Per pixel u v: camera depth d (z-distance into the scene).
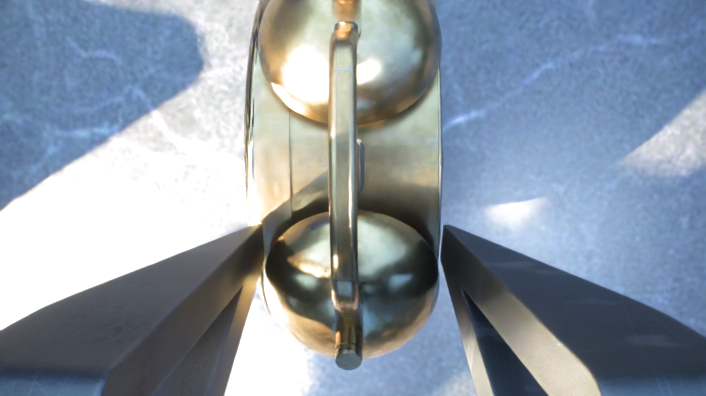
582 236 0.249
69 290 0.253
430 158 0.140
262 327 0.254
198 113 0.244
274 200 0.142
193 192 0.248
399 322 0.135
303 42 0.126
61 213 0.249
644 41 0.240
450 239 0.137
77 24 0.241
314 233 0.133
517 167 0.246
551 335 0.084
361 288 0.130
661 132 0.244
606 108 0.243
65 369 0.072
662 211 0.248
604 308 0.091
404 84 0.129
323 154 0.141
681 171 0.246
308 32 0.125
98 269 0.251
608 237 0.249
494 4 0.239
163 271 0.107
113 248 0.250
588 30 0.240
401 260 0.132
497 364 0.116
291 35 0.127
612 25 0.240
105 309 0.090
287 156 0.141
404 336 0.140
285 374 0.256
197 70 0.242
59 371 0.072
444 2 0.239
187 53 0.242
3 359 0.074
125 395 0.076
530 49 0.241
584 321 0.087
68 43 0.242
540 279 0.105
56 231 0.250
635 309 0.091
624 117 0.244
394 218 0.144
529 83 0.242
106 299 0.093
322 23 0.125
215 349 0.118
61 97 0.244
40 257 0.251
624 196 0.247
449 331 0.254
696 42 0.240
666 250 0.250
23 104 0.244
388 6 0.126
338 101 0.106
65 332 0.081
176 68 0.242
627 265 0.250
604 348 0.079
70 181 0.248
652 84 0.242
